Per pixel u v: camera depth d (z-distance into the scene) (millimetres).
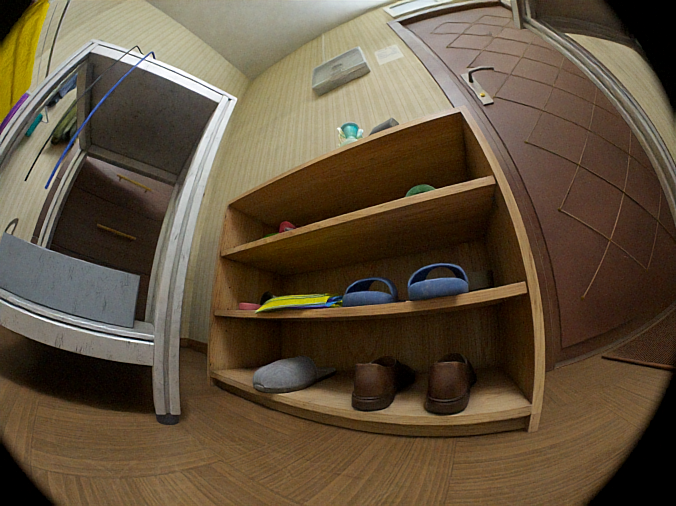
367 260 647
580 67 115
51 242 402
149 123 503
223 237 636
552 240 403
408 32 933
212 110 472
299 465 182
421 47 820
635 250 192
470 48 689
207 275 1185
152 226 781
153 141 575
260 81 1893
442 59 776
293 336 719
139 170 647
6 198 307
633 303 169
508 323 318
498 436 160
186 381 474
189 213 358
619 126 219
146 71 318
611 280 249
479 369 392
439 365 251
